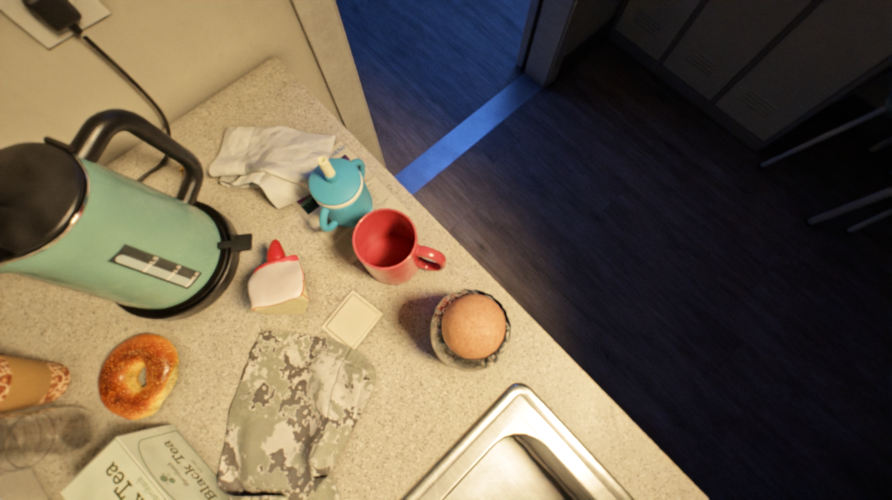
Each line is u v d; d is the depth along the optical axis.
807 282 1.493
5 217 0.320
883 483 1.292
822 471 1.299
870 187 1.620
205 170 0.583
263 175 0.528
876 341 1.431
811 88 1.346
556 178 1.605
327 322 0.516
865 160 1.658
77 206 0.333
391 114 1.683
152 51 0.521
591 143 1.658
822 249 1.534
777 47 1.339
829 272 1.506
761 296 1.473
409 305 0.528
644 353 1.402
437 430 0.483
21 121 0.476
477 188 1.584
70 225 0.332
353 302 0.521
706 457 1.305
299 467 0.446
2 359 0.422
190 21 0.527
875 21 1.118
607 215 1.560
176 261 0.444
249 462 0.450
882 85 1.534
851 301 1.474
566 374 0.505
